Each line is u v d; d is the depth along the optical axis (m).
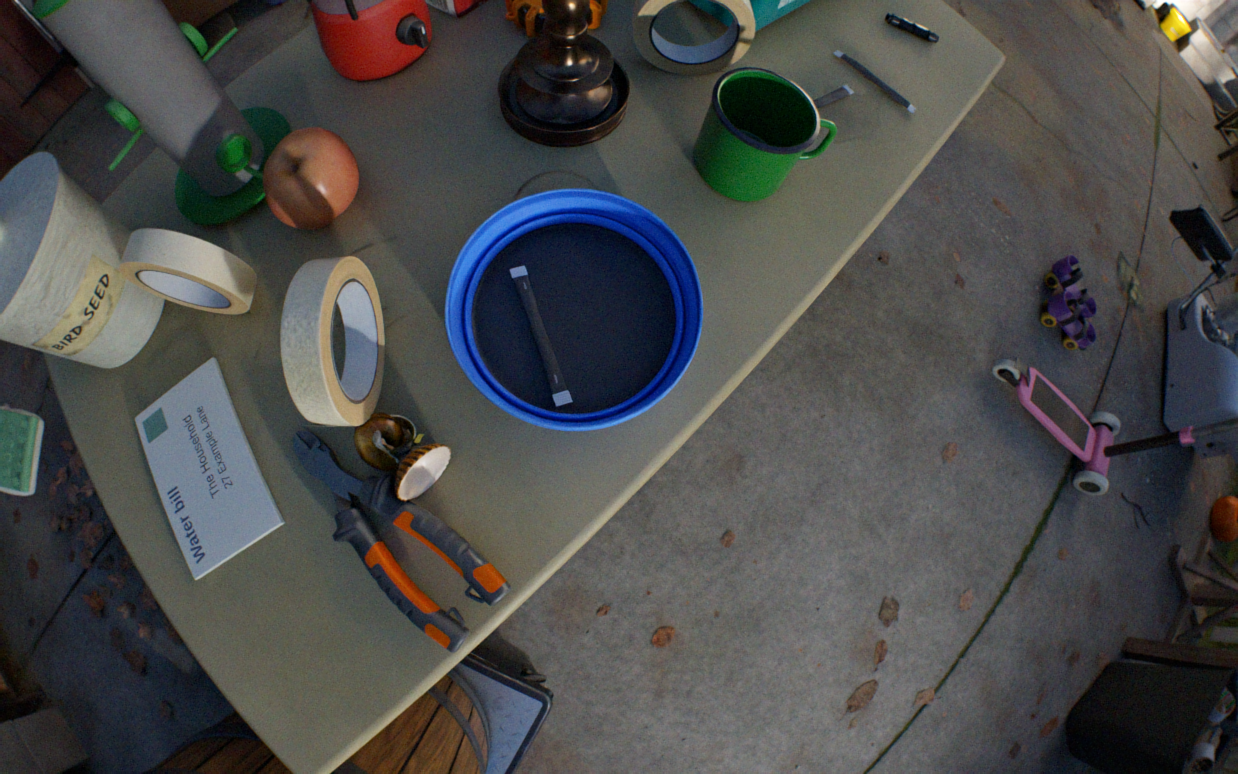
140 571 0.304
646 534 1.042
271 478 0.333
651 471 0.358
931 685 0.996
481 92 0.418
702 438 1.096
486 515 0.341
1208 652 0.687
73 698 0.787
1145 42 2.064
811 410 1.128
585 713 0.947
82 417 0.324
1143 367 1.272
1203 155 1.795
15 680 0.750
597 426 0.326
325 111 0.405
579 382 0.362
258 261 0.368
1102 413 1.107
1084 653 1.026
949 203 1.309
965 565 1.070
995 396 1.179
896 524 1.082
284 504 0.329
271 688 0.297
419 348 0.363
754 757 0.941
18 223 0.199
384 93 0.413
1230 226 1.661
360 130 0.402
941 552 1.074
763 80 0.359
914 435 1.135
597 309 0.373
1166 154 1.656
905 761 0.946
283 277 0.367
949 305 1.226
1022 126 1.455
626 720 0.949
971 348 1.204
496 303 0.371
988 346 1.211
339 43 0.363
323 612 0.315
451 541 0.312
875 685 0.989
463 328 0.359
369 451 0.324
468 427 0.353
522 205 0.366
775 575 1.040
